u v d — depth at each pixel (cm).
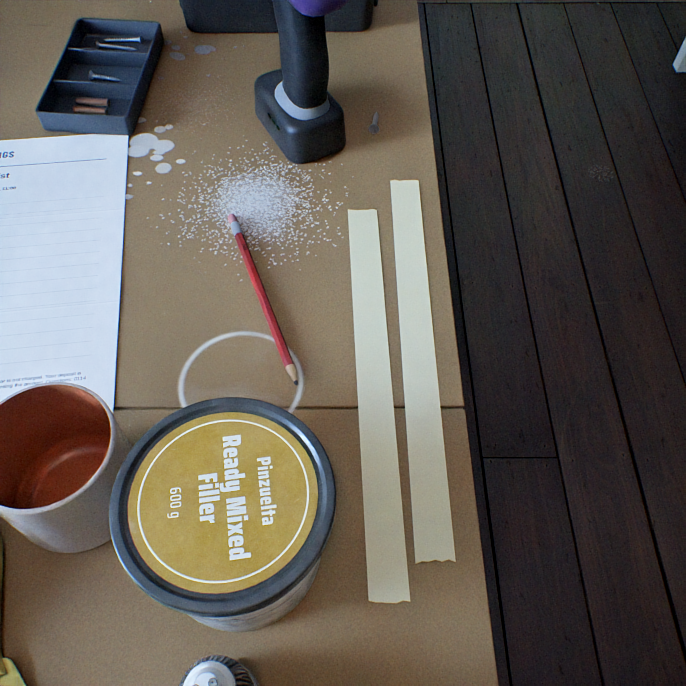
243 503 35.2
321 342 51.6
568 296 147.4
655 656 108.7
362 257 56.1
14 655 39.7
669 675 107.3
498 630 110.5
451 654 39.9
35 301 53.3
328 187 60.6
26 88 67.5
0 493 41.2
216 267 55.5
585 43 197.1
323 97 58.5
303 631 40.5
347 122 65.3
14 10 74.5
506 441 128.7
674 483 124.5
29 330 51.8
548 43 196.9
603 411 132.3
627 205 162.6
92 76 67.1
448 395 49.2
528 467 125.9
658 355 139.5
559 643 109.6
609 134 176.1
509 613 111.9
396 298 53.9
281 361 50.7
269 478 36.0
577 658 108.5
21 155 62.2
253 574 33.3
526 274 150.7
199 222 58.1
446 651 40.0
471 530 43.9
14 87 67.5
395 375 50.1
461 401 49.0
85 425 44.9
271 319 51.8
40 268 55.1
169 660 39.6
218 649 39.9
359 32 73.2
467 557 42.9
